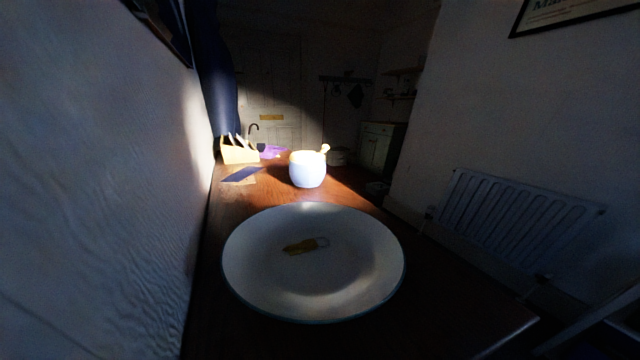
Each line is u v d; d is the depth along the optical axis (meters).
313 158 0.457
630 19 0.578
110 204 0.122
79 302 0.088
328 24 2.187
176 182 0.256
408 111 2.330
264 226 0.309
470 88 0.982
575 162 0.723
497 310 0.205
